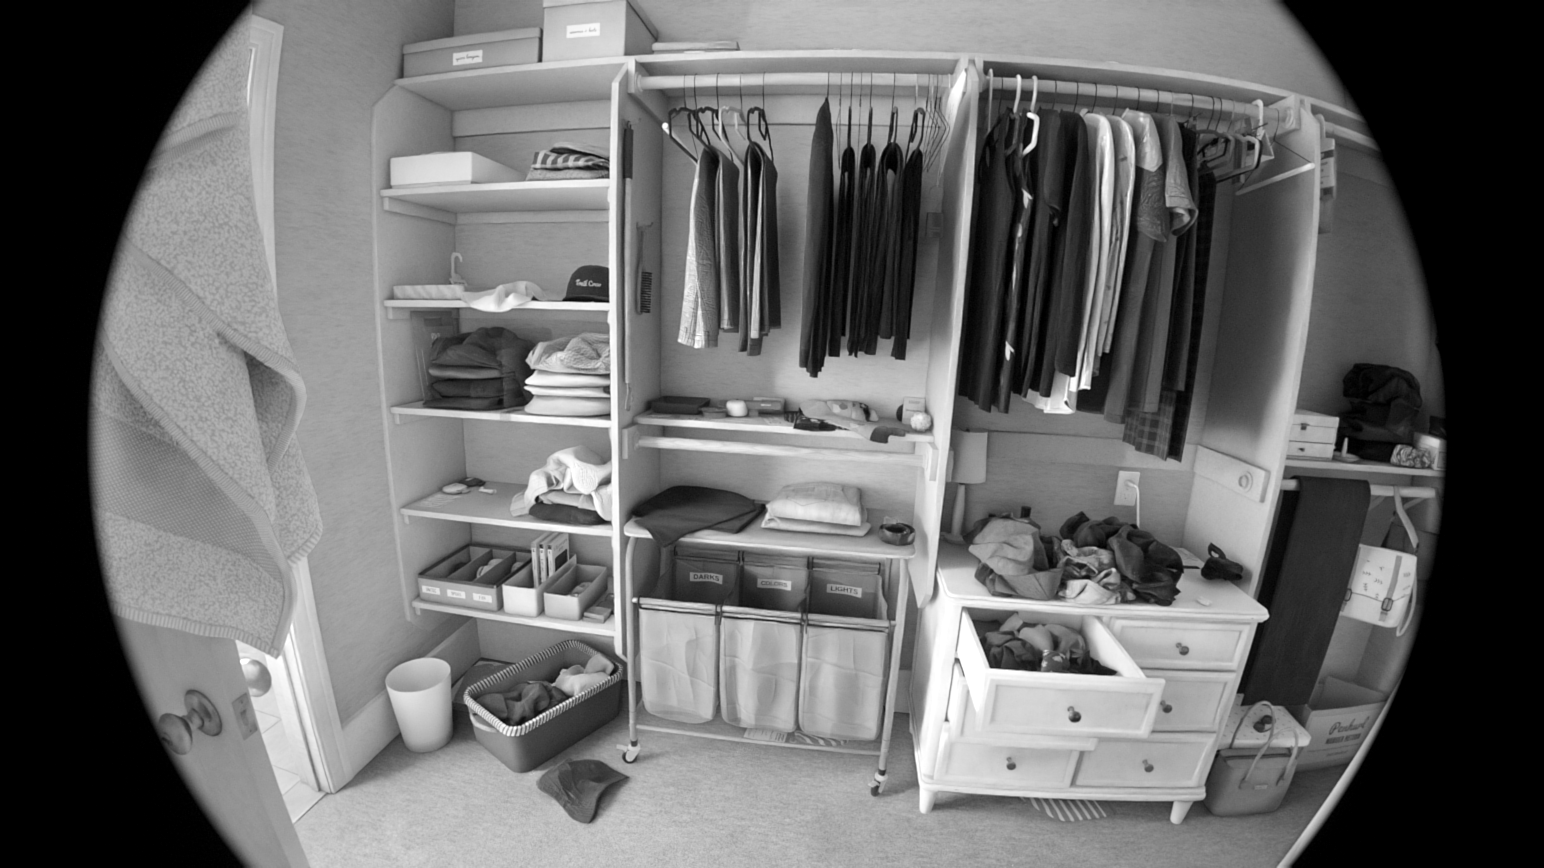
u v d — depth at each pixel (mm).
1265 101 1370
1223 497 1648
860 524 1660
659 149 1810
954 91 1315
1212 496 1705
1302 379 1704
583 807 1587
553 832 1512
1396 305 1599
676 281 1921
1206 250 1335
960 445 1702
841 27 1696
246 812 636
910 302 1502
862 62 1480
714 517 1722
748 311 1550
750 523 1736
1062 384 1454
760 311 1489
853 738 1694
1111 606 1403
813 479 1993
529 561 2055
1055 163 1214
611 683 1947
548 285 1983
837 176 1789
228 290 496
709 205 1515
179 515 534
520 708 1776
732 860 1465
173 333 462
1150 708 1140
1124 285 1290
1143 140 1187
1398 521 1731
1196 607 1386
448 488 1991
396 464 1794
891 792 1722
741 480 2029
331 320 1515
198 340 479
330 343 1519
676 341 1962
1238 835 1457
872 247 1443
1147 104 1556
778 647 1668
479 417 1712
